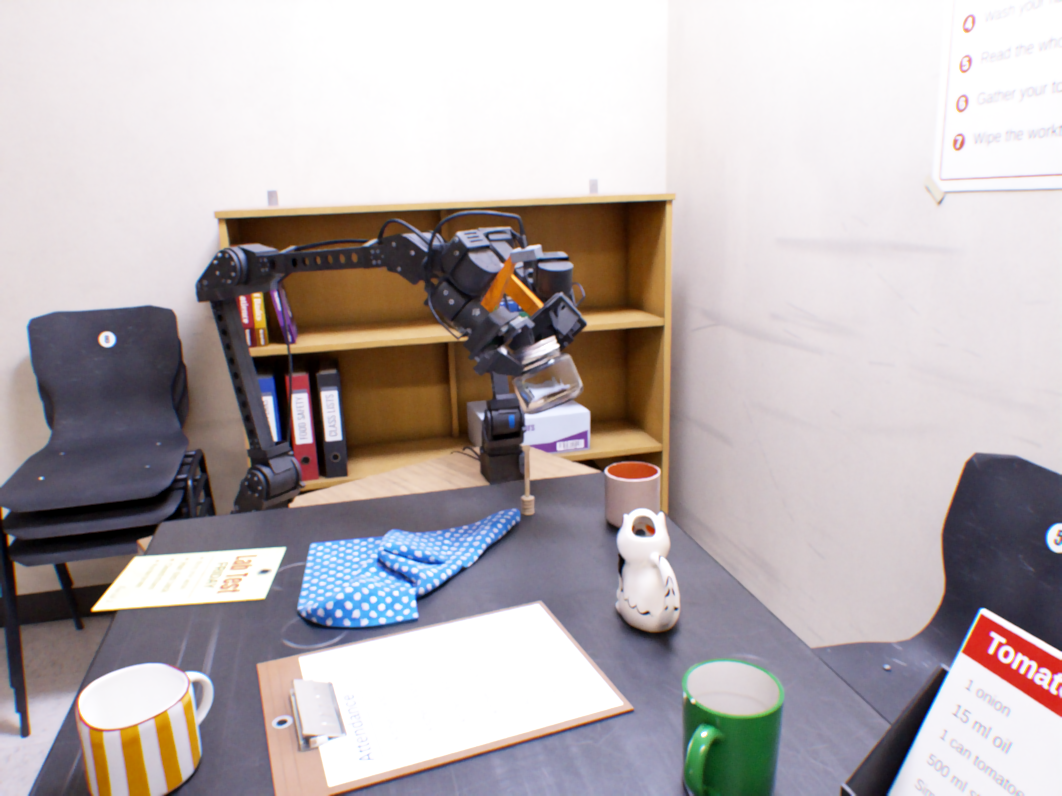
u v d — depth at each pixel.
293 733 0.745
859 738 0.716
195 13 2.128
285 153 2.266
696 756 0.597
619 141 2.473
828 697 0.774
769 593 2.138
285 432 2.387
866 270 1.629
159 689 0.733
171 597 1.010
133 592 1.026
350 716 0.765
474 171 2.397
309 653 0.875
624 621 0.923
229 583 1.042
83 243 2.207
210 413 2.401
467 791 0.670
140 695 0.732
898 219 1.523
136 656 0.885
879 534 1.666
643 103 2.460
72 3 2.058
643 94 2.453
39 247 2.184
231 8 2.144
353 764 0.700
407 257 1.152
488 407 1.825
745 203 2.072
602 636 0.894
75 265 2.216
